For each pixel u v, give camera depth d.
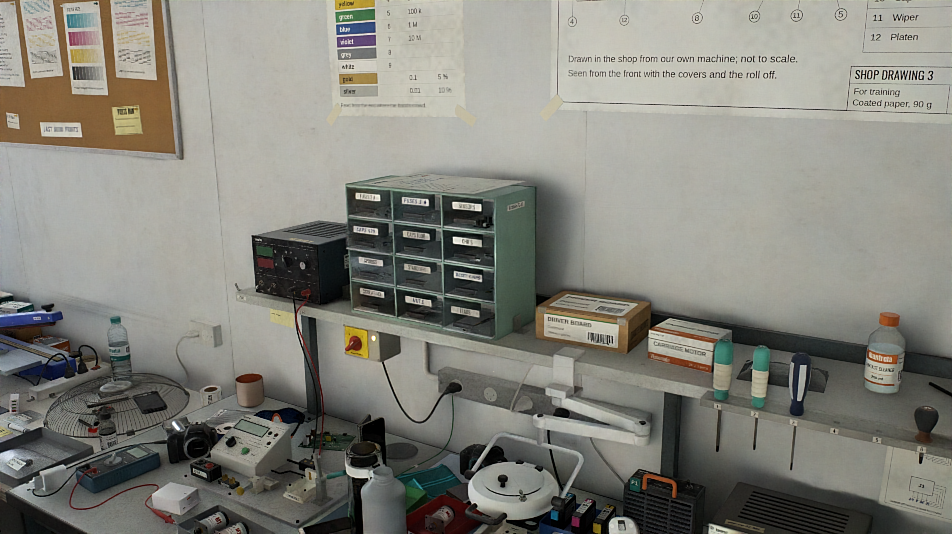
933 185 1.400
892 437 1.221
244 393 2.368
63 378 2.673
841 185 1.483
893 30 1.381
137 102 2.552
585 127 1.739
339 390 2.333
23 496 1.893
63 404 2.396
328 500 1.842
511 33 1.790
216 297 2.555
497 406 1.977
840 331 1.538
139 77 2.519
